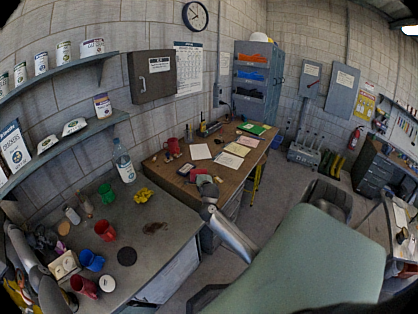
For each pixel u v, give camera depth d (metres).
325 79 1.904
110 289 0.347
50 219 0.488
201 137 1.359
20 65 0.138
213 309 0.078
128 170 0.799
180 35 0.885
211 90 1.467
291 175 2.267
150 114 0.987
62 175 0.563
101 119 0.590
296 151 2.421
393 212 0.541
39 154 0.347
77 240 0.493
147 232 0.617
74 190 0.647
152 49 0.702
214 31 1.133
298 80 2.211
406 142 1.145
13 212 0.247
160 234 0.617
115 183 0.856
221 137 1.360
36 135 0.380
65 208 0.499
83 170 0.682
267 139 1.367
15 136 0.222
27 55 0.175
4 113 0.166
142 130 0.979
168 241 0.592
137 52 0.636
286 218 0.154
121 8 0.458
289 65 2.165
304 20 1.539
